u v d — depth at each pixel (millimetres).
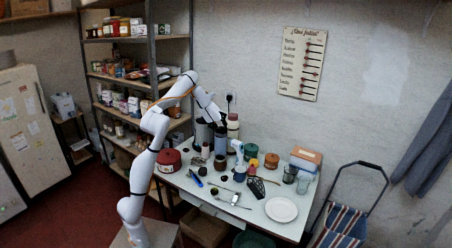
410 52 740
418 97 785
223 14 1202
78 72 2354
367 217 1055
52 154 1770
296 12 978
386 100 889
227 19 1202
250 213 956
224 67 1350
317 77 1045
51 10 1677
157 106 823
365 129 1004
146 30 1145
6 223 1331
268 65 1185
